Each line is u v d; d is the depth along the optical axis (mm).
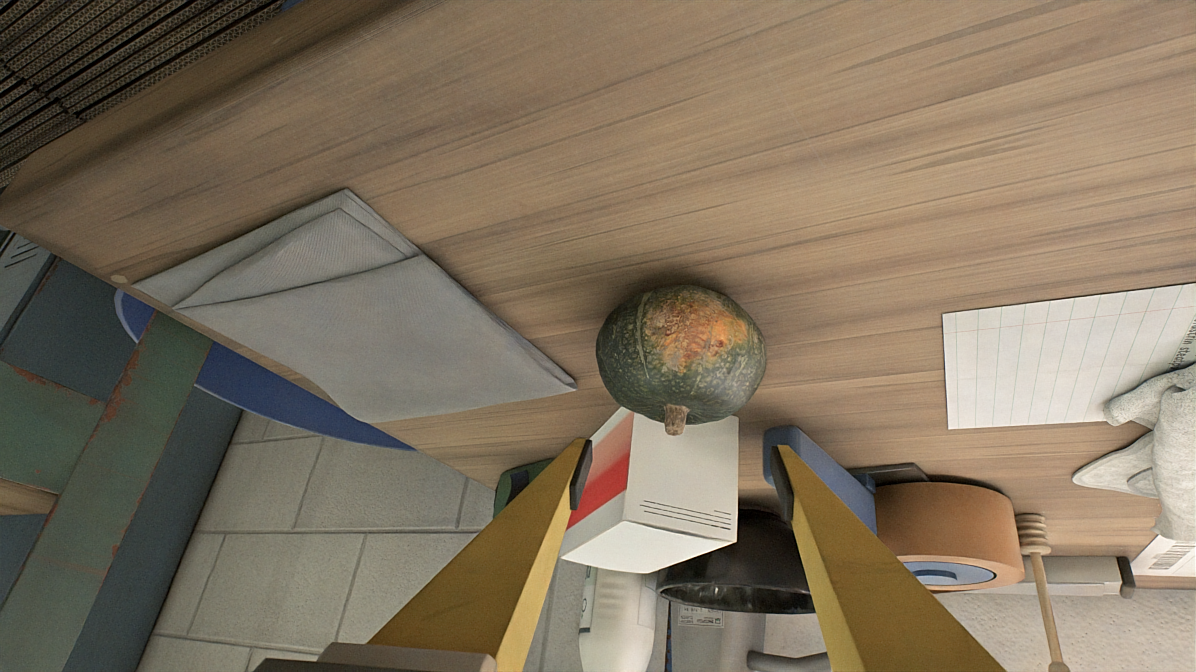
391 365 381
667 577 530
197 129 238
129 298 811
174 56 578
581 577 941
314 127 230
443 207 260
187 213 284
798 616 783
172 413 410
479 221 264
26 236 317
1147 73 175
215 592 1299
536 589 137
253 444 1479
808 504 159
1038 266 247
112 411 381
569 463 187
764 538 505
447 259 291
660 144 218
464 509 1102
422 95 212
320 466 1332
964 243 241
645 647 572
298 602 1179
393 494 1197
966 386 331
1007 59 177
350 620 1103
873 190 224
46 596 342
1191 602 627
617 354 272
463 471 565
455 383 390
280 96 220
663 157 222
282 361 398
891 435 395
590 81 199
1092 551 546
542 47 191
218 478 1480
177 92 252
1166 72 174
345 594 1136
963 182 216
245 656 1177
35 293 1235
